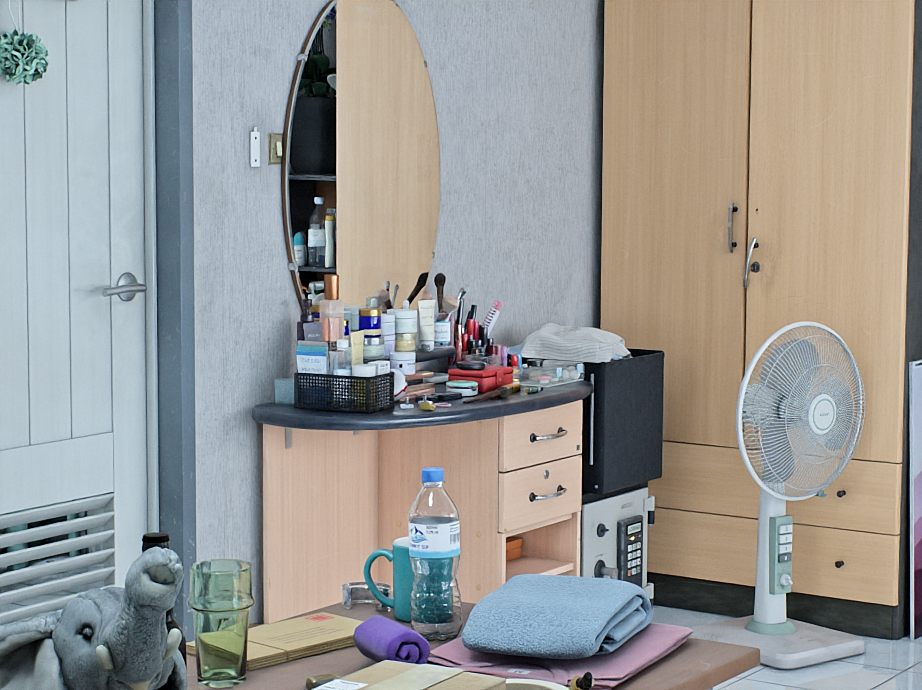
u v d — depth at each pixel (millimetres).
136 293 4496
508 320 5589
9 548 6310
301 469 4805
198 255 4530
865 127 5423
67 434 4363
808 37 5491
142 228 4507
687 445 5795
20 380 4241
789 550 5378
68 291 4340
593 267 5947
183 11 4431
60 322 4325
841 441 5386
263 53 4669
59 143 4291
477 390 4886
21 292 4228
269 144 4704
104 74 4387
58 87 4278
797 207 5549
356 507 4992
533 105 5626
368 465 5022
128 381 4500
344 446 4937
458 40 5309
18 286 4220
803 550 5623
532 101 5620
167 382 4524
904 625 5549
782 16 5528
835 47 5451
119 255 4452
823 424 5242
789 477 5310
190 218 4491
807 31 5491
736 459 5714
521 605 2354
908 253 5408
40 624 1749
